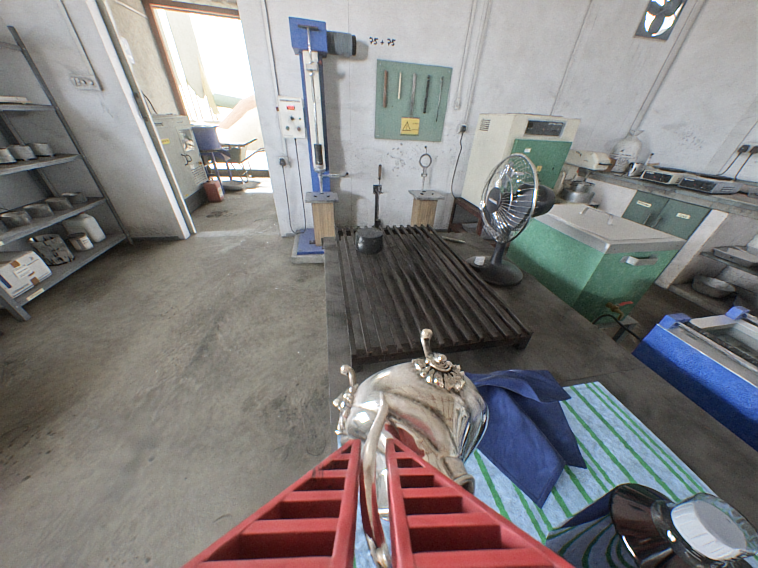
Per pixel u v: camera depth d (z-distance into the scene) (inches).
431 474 2.92
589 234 37.66
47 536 34.54
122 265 90.78
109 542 34.37
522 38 95.55
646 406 20.71
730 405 23.90
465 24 89.88
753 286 92.00
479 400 5.15
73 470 40.69
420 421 4.45
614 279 39.47
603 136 124.04
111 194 96.23
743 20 92.39
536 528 13.94
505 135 90.61
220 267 93.36
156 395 51.68
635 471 16.57
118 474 40.57
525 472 16.12
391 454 3.35
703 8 101.52
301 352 62.85
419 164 113.37
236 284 85.10
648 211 101.06
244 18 78.30
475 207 112.89
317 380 56.59
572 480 15.93
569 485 15.70
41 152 77.98
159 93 163.22
